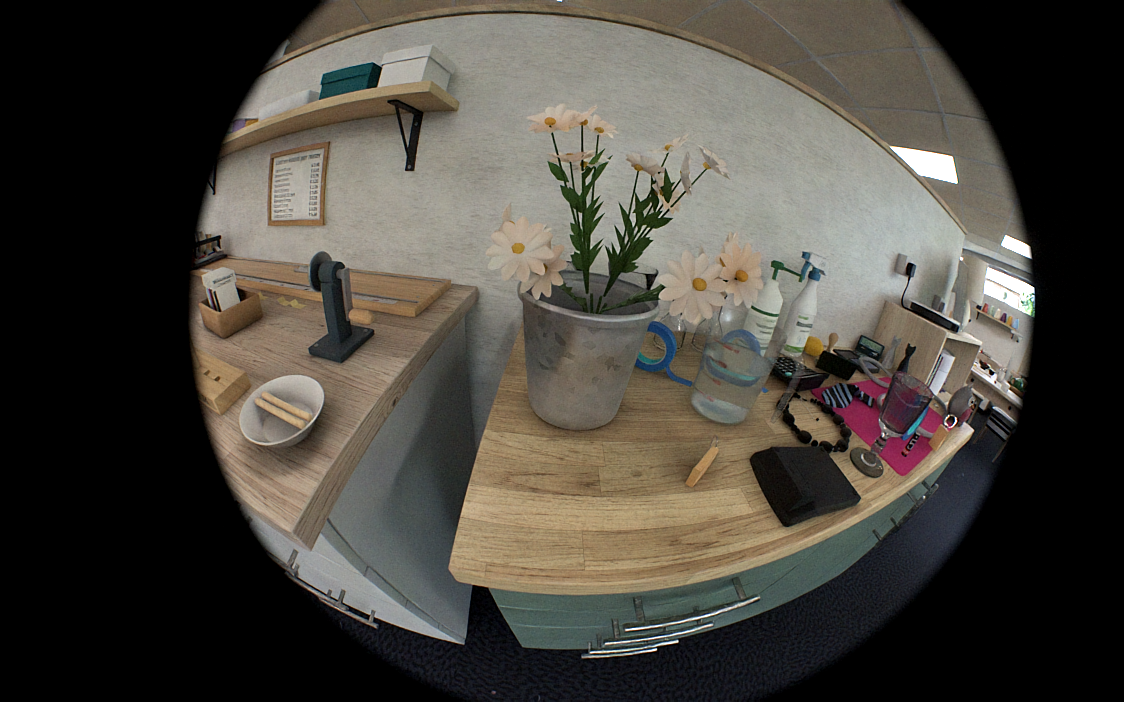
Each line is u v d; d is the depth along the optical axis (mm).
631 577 182
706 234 658
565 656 450
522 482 263
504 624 515
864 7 447
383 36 373
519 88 498
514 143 542
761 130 579
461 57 447
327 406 208
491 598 592
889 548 695
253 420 127
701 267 143
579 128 548
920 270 795
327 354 269
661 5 969
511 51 461
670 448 348
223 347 177
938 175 1345
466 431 672
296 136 408
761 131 579
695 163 598
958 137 758
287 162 422
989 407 1775
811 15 673
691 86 531
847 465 317
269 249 494
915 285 816
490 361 707
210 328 179
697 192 622
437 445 469
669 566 194
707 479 302
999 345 1781
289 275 426
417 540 321
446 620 329
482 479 253
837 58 887
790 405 470
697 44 492
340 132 447
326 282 268
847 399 484
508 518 219
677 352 617
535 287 157
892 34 485
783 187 634
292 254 521
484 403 749
